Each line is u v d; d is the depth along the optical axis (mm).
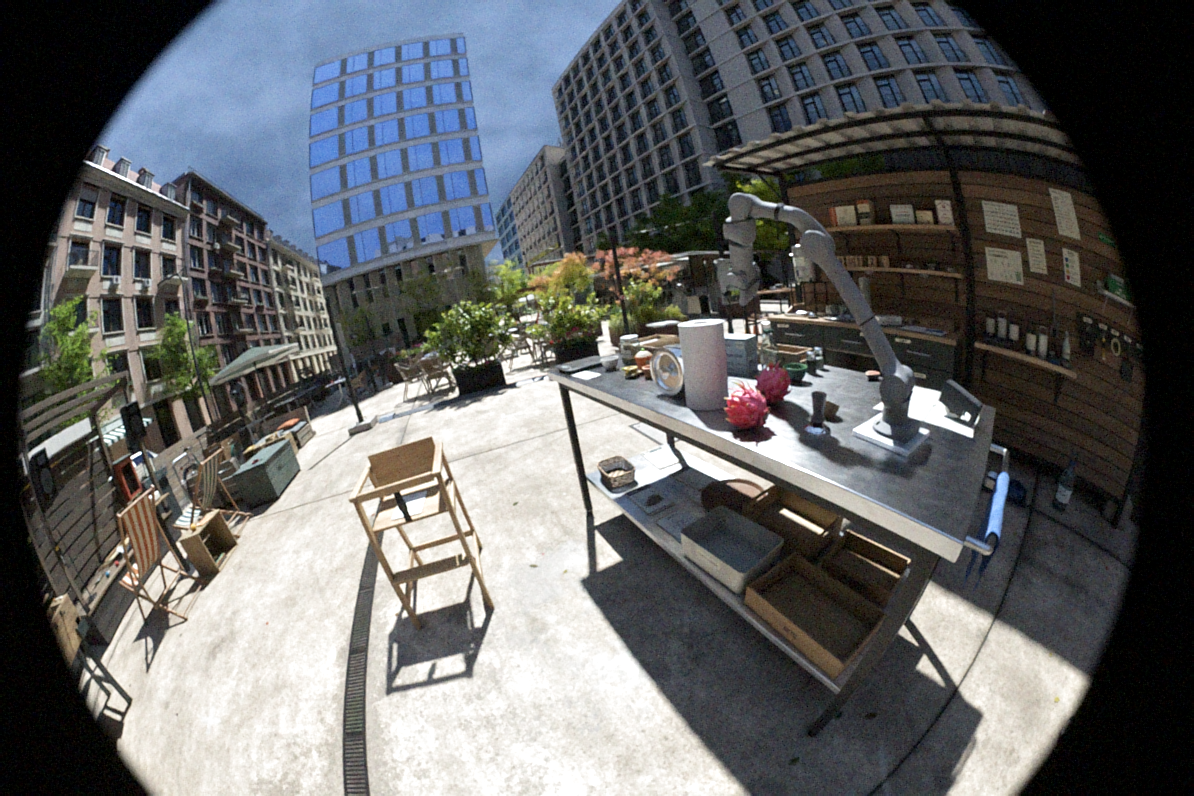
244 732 619
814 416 673
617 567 1658
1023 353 823
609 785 689
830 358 2165
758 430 753
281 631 1316
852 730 596
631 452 2823
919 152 1175
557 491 2462
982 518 1040
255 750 559
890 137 1016
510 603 1534
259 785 397
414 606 1557
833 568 954
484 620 1445
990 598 657
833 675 637
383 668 1174
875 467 506
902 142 1062
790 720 737
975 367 1339
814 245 576
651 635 1241
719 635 1160
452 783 698
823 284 2400
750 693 888
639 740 829
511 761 795
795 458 609
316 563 1956
